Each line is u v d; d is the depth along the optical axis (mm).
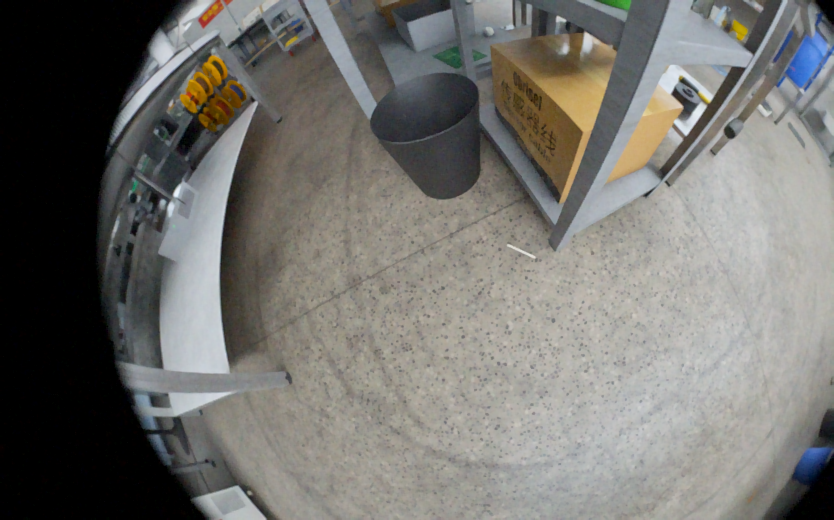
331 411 486
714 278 554
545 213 557
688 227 618
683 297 548
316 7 251
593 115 343
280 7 968
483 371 528
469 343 554
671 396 454
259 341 557
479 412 491
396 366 538
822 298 411
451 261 628
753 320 483
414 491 399
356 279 624
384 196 711
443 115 636
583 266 602
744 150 733
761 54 165
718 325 503
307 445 431
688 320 523
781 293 489
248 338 559
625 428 442
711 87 922
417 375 529
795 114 986
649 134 416
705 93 592
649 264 590
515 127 581
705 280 556
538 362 528
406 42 806
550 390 501
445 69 670
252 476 307
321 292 615
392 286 612
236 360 523
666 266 583
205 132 1393
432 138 425
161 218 1108
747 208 626
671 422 425
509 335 555
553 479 406
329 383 517
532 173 589
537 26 769
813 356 330
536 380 513
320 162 806
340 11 2312
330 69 1167
